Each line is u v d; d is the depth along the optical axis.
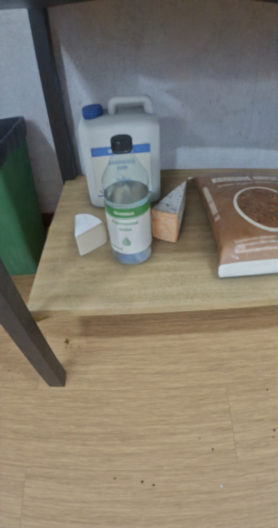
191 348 0.740
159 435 0.598
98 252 0.668
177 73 0.723
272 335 0.749
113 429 0.611
